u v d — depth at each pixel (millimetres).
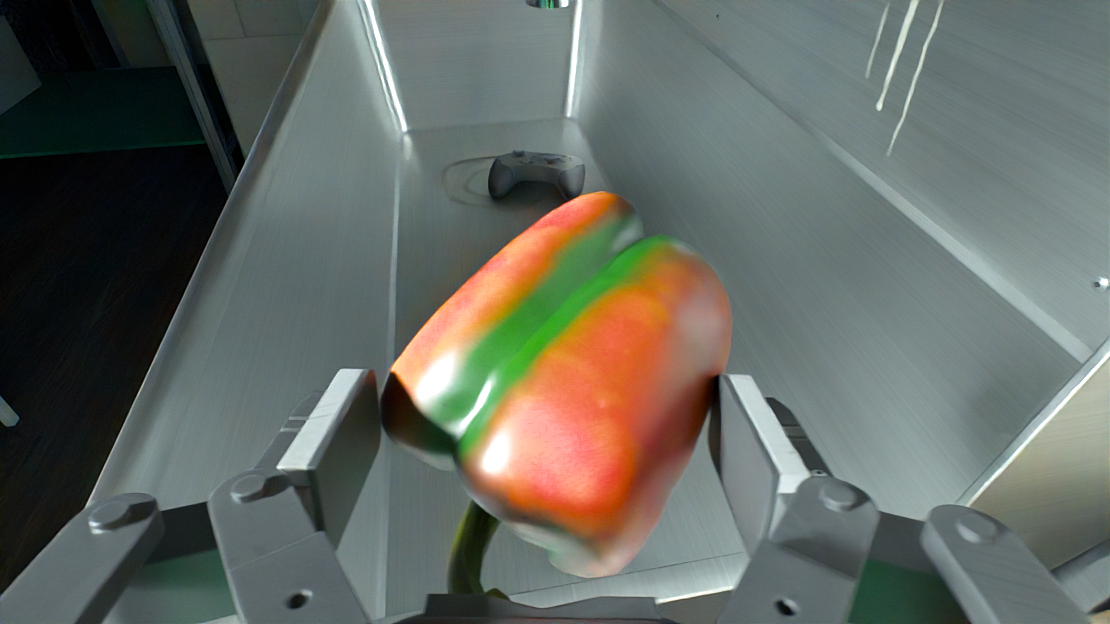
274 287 415
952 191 361
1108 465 196
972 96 339
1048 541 235
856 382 436
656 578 209
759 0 551
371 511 520
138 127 2121
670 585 207
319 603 72
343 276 589
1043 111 300
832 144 464
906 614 93
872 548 94
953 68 350
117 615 90
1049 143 299
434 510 545
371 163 848
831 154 455
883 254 406
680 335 130
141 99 2323
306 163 548
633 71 873
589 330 126
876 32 408
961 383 350
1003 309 323
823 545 88
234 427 322
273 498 95
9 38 2310
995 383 329
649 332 127
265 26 1650
